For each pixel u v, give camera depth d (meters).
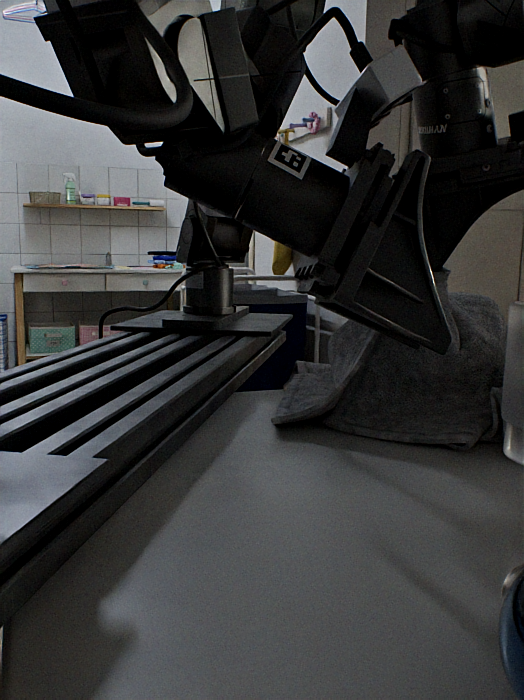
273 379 2.418
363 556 0.312
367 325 0.459
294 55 0.390
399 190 0.381
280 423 0.522
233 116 0.358
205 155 0.386
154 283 4.197
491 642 0.245
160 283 4.210
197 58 0.335
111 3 0.300
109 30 0.333
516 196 2.349
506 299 2.413
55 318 4.592
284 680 0.222
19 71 4.283
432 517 0.358
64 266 4.090
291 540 0.328
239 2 0.654
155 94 0.333
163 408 0.428
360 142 0.412
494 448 0.483
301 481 0.410
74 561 0.303
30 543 0.280
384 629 0.253
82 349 0.649
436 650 0.240
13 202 4.387
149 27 0.276
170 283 4.231
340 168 2.294
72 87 0.358
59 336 4.136
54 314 4.585
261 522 0.348
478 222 2.322
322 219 0.398
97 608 0.264
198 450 0.468
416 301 0.406
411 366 0.535
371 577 0.292
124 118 0.189
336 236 0.390
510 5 0.401
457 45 0.461
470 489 0.400
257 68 0.407
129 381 0.538
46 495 0.259
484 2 0.418
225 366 0.601
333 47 2.309
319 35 2.413
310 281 0.414
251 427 0.529
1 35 4.217
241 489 0.395
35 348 4.111
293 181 0.393
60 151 4.440
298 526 0.344
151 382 0.500
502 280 2.394
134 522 0.346
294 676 0.224
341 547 0.321
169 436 0.446
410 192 0.397
